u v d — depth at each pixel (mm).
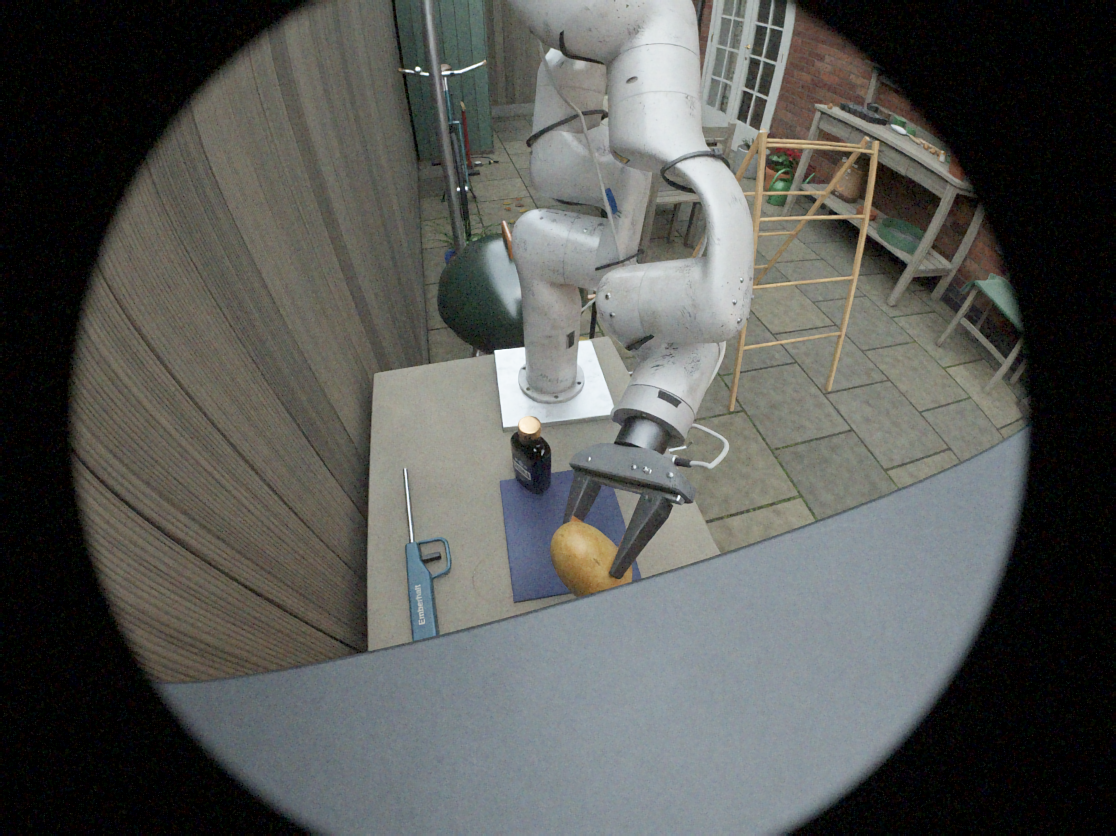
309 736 116
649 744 107
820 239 3014
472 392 786
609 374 818
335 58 906
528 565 571
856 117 2443
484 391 788
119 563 194
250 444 375
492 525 612
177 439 272
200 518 282
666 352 408
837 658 113
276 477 414
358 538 628
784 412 1875
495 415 749
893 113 2428
